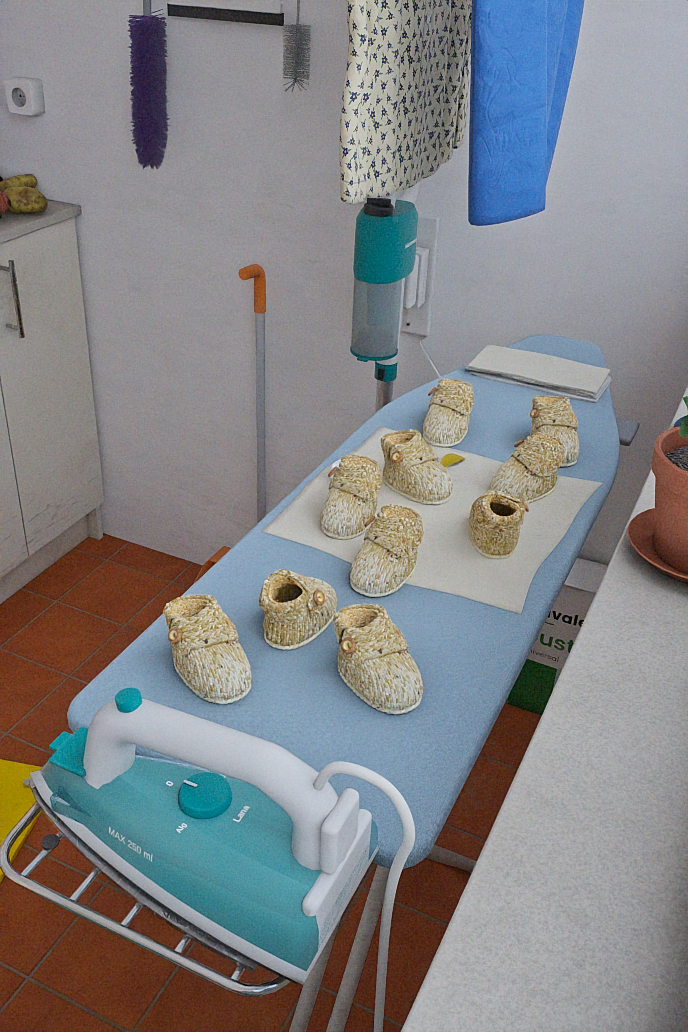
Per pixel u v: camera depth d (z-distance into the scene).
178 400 2.354
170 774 0.705
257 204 2.009
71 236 2.216
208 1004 1.563
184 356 2.282
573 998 0.515
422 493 1.146
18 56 2.093
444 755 0.816
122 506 2.616
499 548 1.054
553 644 2.041
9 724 2.072
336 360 2.104
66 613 2.397
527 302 1.855
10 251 2.056
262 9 1.767
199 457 2.411
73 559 2.590
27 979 1.589
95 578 2.522
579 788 0.640
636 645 0.766
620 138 1.647
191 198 2.072
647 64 1.576
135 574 2.543
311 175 1.926
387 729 0.839
